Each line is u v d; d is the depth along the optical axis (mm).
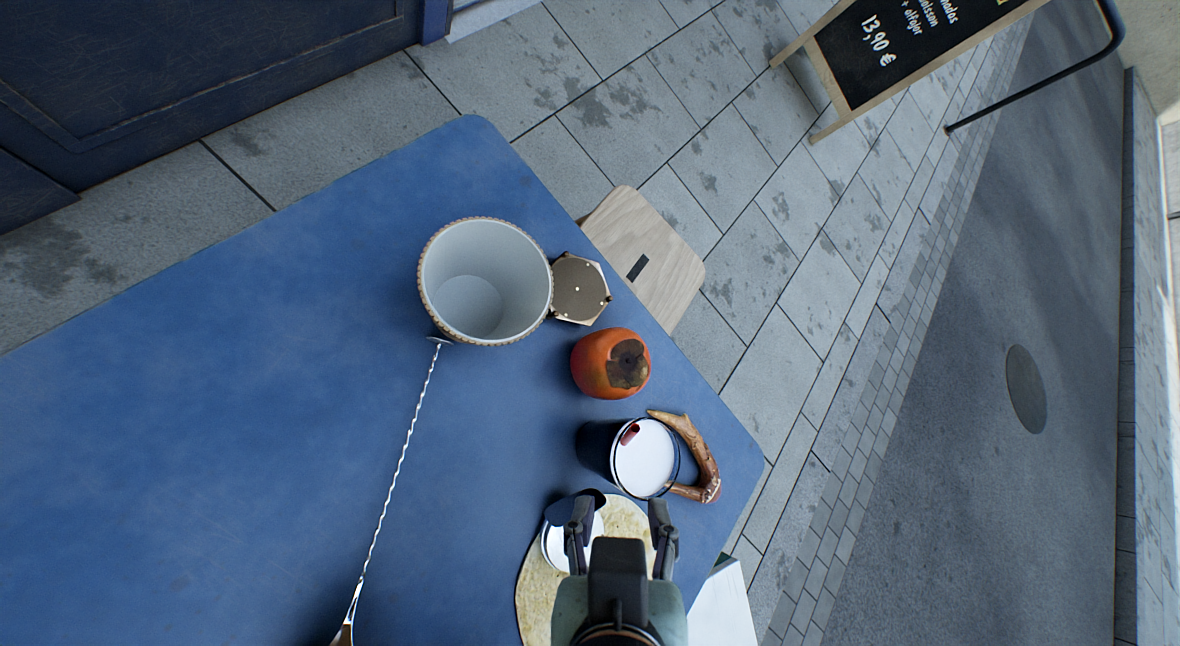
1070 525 2719
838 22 1786
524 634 357
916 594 1817
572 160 1368
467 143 418
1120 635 2709
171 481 275
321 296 335
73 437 258
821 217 1996
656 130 1576
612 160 1448
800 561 1527
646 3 1679
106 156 791
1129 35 6979
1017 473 2491
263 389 307
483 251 344
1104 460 3243
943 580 1932
